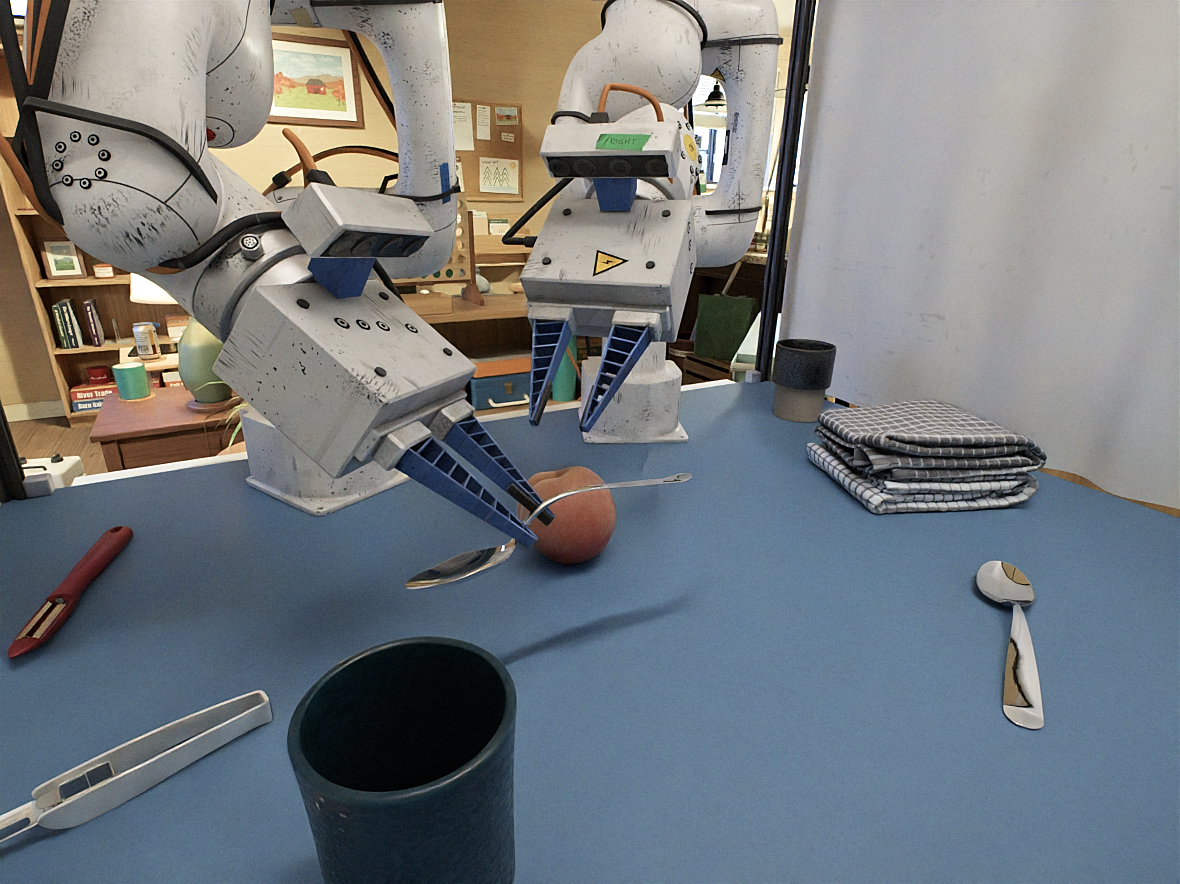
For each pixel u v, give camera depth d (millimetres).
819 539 559
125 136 277
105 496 614
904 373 856
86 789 301
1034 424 717
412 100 487
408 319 382
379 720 264
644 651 416
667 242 423
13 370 3406
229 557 515
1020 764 335
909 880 276
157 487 635
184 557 513
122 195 279
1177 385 603
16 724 348
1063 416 699
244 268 322
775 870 280
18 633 421
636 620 447
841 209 910
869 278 886
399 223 338
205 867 276
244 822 297
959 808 310
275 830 293
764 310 1015
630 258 422
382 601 462
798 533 569
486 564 350
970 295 770
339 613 448
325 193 291
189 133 293
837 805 311
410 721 271
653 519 589
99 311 3495
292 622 438
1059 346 684
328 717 241
